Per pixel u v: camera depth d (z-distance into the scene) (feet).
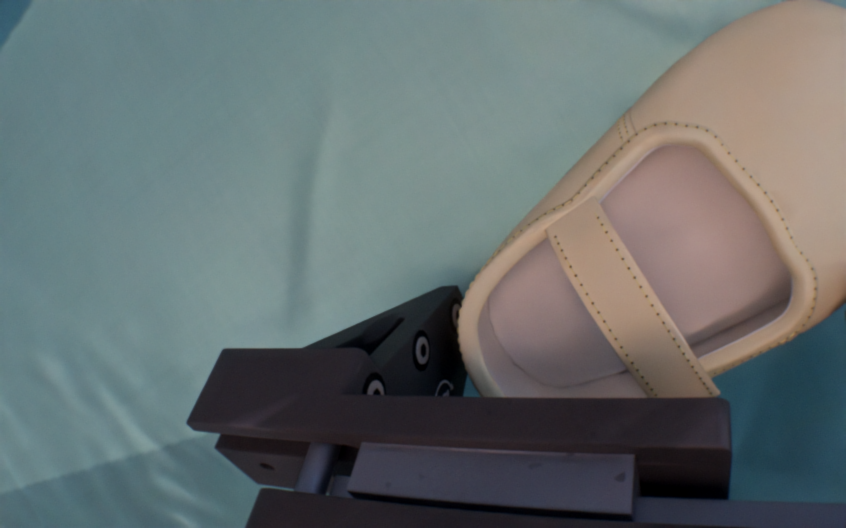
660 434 0.244
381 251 0.554
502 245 0.437
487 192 0.516
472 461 0.277
